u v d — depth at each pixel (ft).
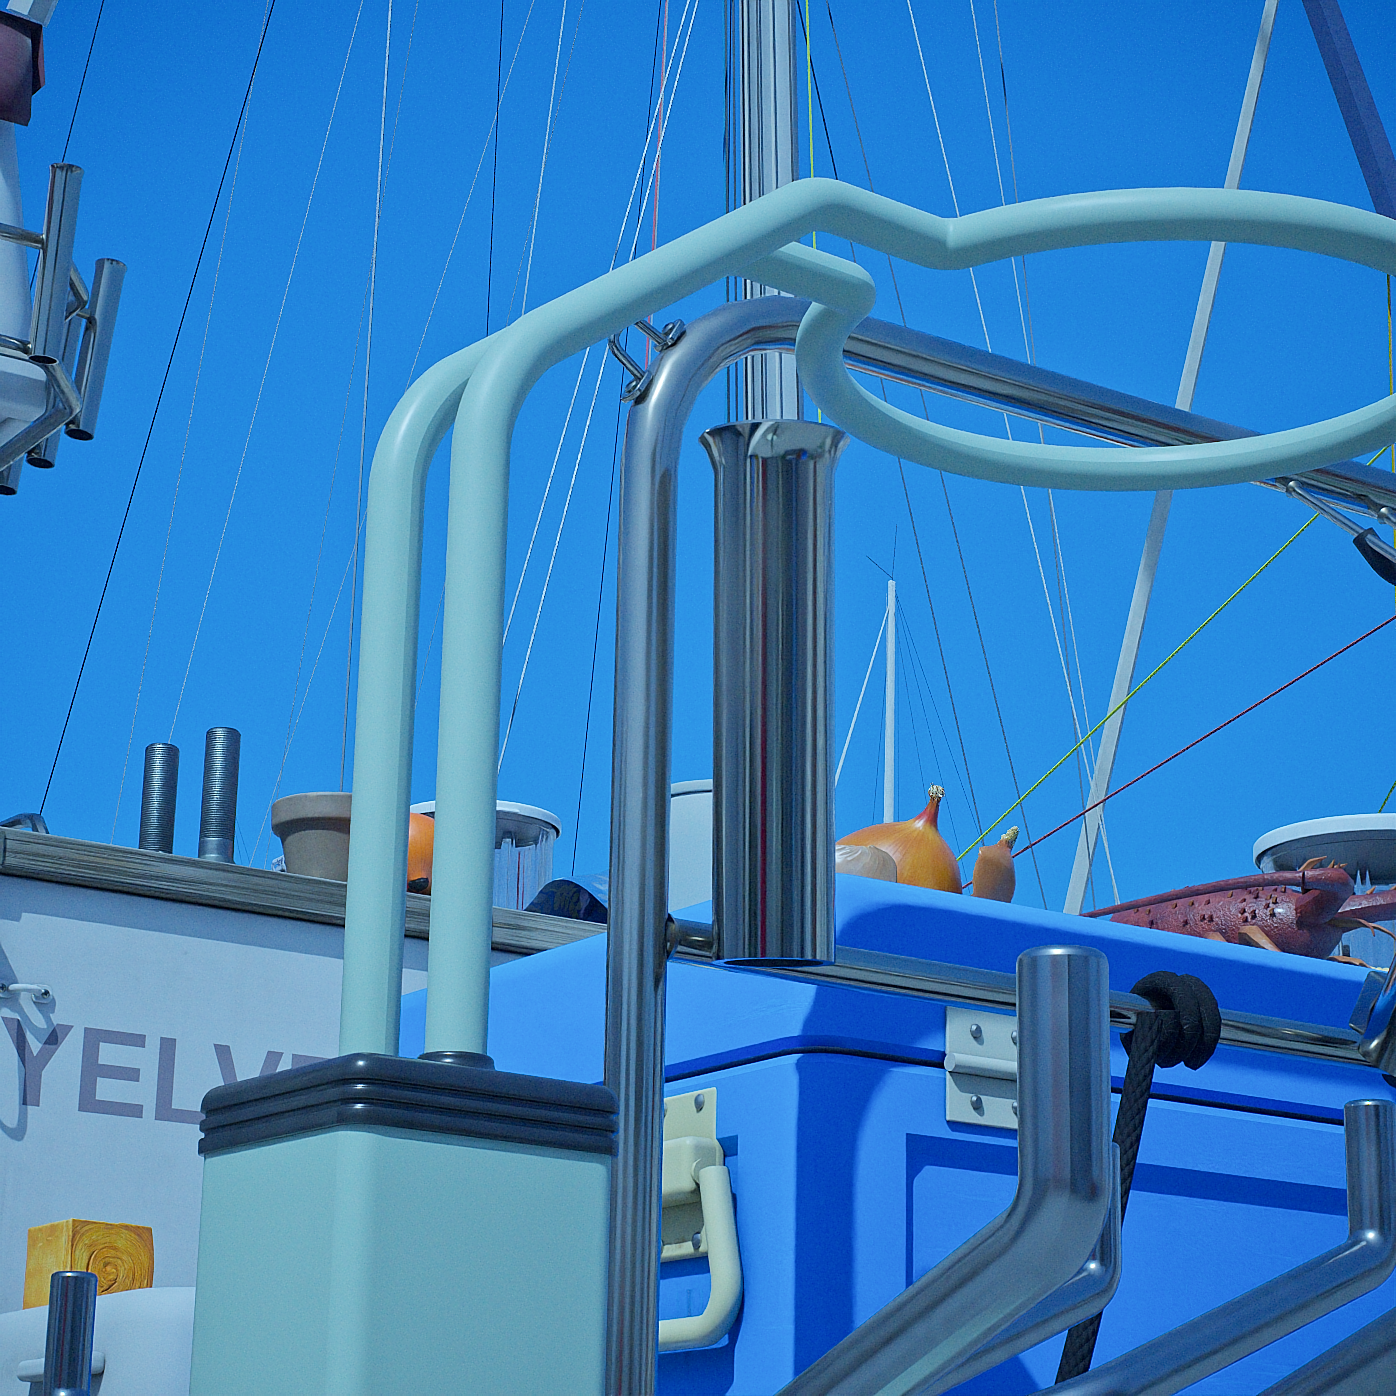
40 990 8.048
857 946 4.931
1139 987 4.762
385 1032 1.712
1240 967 5.381
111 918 8.262
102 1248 7.040
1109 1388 1.769
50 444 16.710
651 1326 4.075
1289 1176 5.334
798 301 4.622
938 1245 4.912
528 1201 1.613
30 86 16.138
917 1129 4.916
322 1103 1.586
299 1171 1.595
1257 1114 5.341
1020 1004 1.109
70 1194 8.026
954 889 5.636
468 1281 1.581
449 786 1.678
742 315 4.547
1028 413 4.862
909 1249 4.871
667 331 4.504
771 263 2.015
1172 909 6.064
